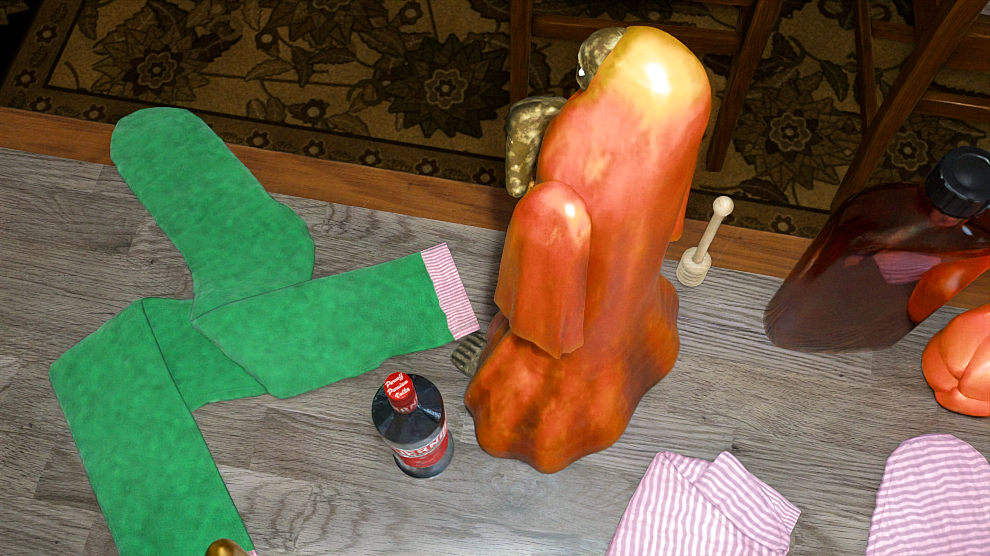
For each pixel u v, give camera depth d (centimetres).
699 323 62.6
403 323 61.5
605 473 58.6
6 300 63.8
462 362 60.2
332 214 66.3
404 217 66.1
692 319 62.7
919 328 62.3
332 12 169.7
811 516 57.3
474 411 58.0
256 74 164.3
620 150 33.2
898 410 60.0
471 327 61.5
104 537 57.3
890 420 59.7
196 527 56.8
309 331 60.9
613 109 32.3
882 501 56.9
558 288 39.3
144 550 56.3
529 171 38.3
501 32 167.4
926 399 60.3
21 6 171.0
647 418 60.0
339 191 67.3
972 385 54.5
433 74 163.9
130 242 65.5
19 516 57.9
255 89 163.0
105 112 161.3
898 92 125.5
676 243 65.3
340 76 163.9
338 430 59.9
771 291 63.5
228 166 67.4
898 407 60.1
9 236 65.8
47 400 60.9
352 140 158.5
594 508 57.7
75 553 56.9
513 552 56.7
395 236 65.5
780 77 162.8
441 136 158.6
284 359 59.7
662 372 59.2
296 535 57.2
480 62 164.8
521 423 54.6
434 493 58.2
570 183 35.7
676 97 31.2
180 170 67.2
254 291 62.4
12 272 64.7
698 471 58.1
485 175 155.4
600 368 52.1
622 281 42.2
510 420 54.6
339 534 57.2
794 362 61.4
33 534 57.4
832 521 57.2
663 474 55.8
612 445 59.3
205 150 68.0
